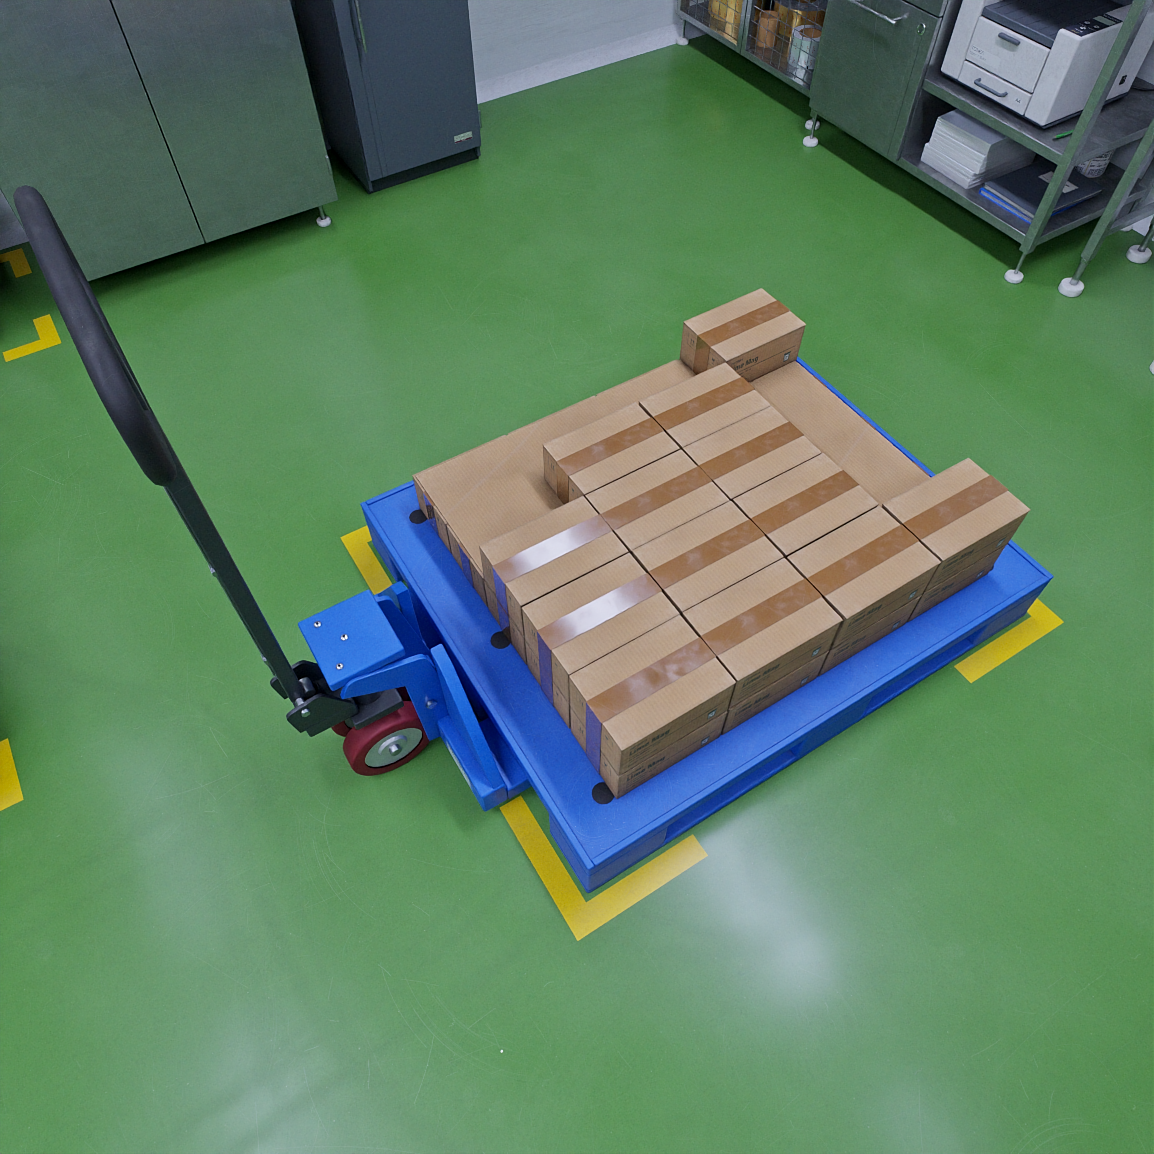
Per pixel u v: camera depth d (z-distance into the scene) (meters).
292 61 2.504
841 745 1.839
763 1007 1.548
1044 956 1.593
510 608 1.685
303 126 2.647
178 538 2.182
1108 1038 1.514
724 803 1.746
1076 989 1.560
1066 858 1.696
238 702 1.913
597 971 1.586
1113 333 2.600
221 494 2.265
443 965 1.595
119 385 0.768
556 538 1.696
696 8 3.526
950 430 2.373
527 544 1.689
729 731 1.697
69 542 2.178
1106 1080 1.478
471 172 3.152
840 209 2.991
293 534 2.185
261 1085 1.486
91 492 2.274
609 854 1.555
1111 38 2.373
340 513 2.224
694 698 1.491
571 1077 1.488
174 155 2.512
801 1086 1.477
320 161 2.749
